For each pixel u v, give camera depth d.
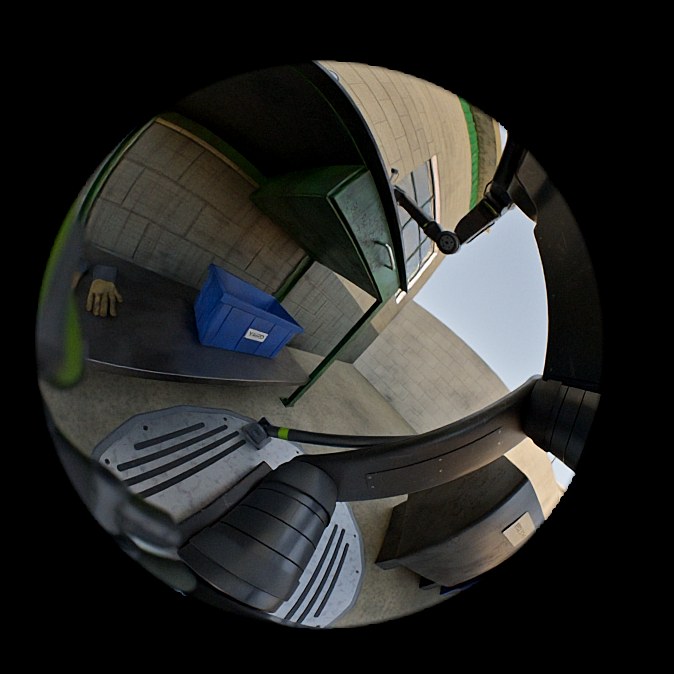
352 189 0.256
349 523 0.228
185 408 0.234
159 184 0.250
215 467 0.191
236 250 0.741
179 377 0.324
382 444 0.208
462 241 0.368
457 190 1.353
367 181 0.253
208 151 0.275
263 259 0.881
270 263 0.929
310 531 0.108
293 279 1.093
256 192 0.485
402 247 0.458
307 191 0.290
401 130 0.462
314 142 0.214
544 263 0.076
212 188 0.435
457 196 1.470
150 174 0.178
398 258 0.539
